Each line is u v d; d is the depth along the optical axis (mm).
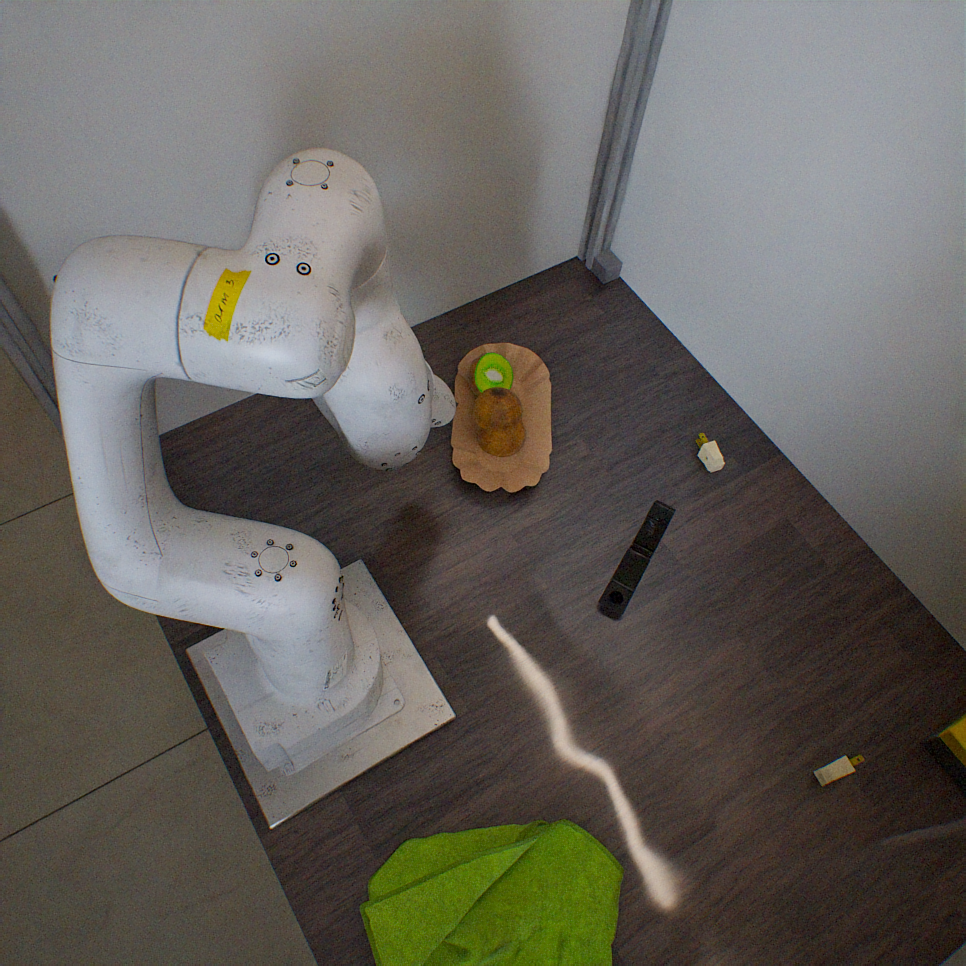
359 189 505
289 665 649
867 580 920
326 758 785
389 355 601
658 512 873
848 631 888
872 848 780
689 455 989
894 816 796
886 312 779
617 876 748
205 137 705
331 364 482
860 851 778
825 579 917
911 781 813
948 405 765
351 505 931
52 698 1561
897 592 914
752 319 941
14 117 610
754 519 951
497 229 1007
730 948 732
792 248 843
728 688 850
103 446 523
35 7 563
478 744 808
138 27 609
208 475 940
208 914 1398
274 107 719
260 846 1454
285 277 466
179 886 1416
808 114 756
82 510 548
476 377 977
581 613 882
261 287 462
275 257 470
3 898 1393
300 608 579
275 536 591
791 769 812
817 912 750
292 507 926
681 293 1030
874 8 660
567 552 917
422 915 710
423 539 915
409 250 951
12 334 724
